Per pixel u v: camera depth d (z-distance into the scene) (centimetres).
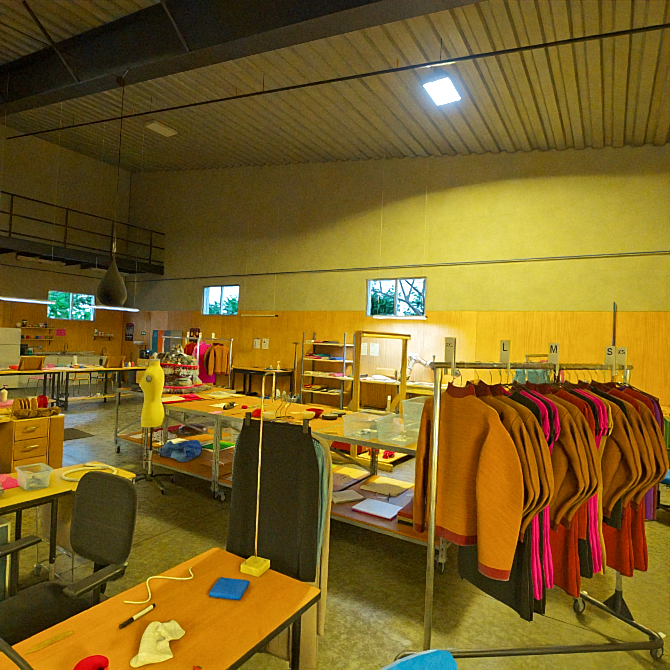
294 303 1144.7
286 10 474.8
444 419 204.2
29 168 1277.7
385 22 425.2
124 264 1316.2
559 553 217.8
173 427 681.6
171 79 787.8
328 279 1091.4
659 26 433.5
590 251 792.7
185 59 554.6
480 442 187.7
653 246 742.9
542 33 520.9
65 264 1263.1
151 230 1394.2
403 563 342.7
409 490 440.0
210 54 533.6
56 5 615.8
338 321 1070.0
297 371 1130.0
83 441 672.5
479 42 553.6
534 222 844.5
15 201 1250.1
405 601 291.9
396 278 998.2
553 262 824.4
